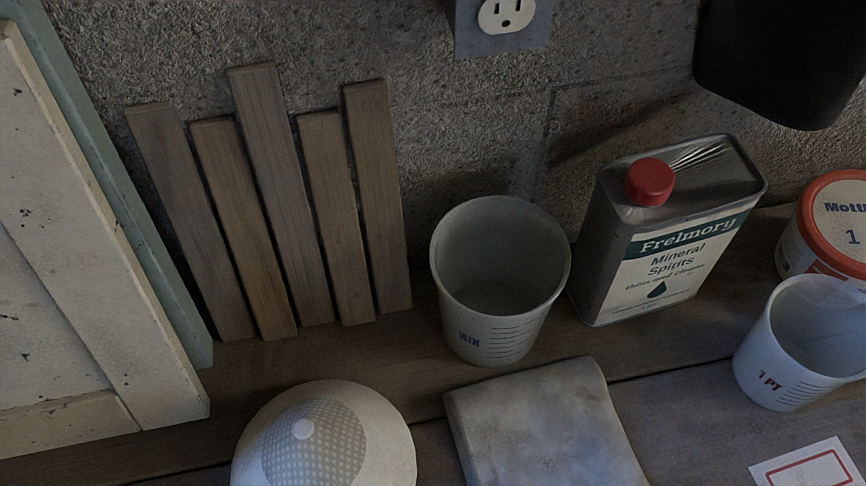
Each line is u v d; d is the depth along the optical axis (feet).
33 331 1.644
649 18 1.658
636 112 1.949
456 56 1.409
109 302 1.592
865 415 2.006
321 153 1.728
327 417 1.664
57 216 1.399
